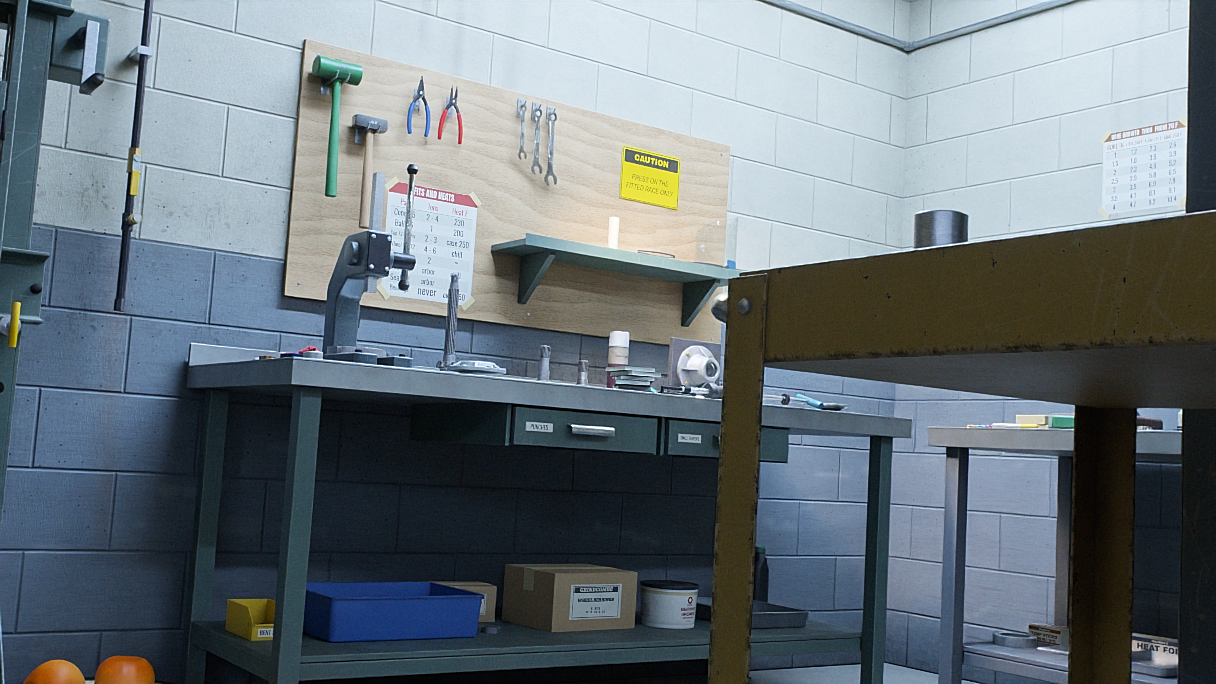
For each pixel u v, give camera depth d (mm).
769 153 4617
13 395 2621
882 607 3813
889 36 4987
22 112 2654
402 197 3724
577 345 4089
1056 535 4174
